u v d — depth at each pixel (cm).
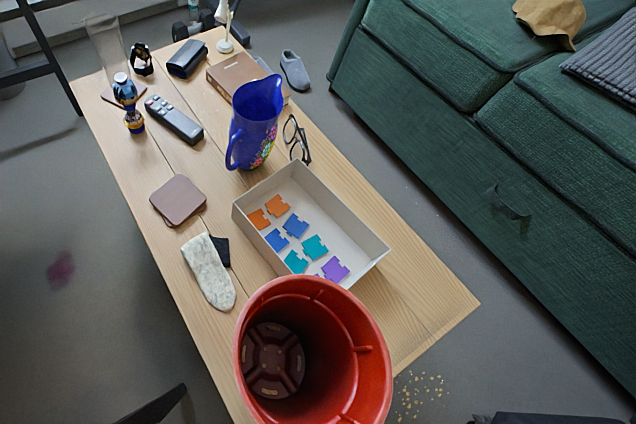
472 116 74.9
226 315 39.4
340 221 44.2
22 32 118.6
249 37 128.7
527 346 78.5
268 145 42.4
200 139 52.1
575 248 66.0
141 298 83.6
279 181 47.7
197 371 75.6
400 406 72.4
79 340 78.7
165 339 78.9
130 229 93.0
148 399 72.8
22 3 78.3
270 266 42.4
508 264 80.3
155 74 60.1
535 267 74.7
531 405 72.6
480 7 69.5
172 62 57.8
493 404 72.6
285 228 44.4
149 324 80.6
